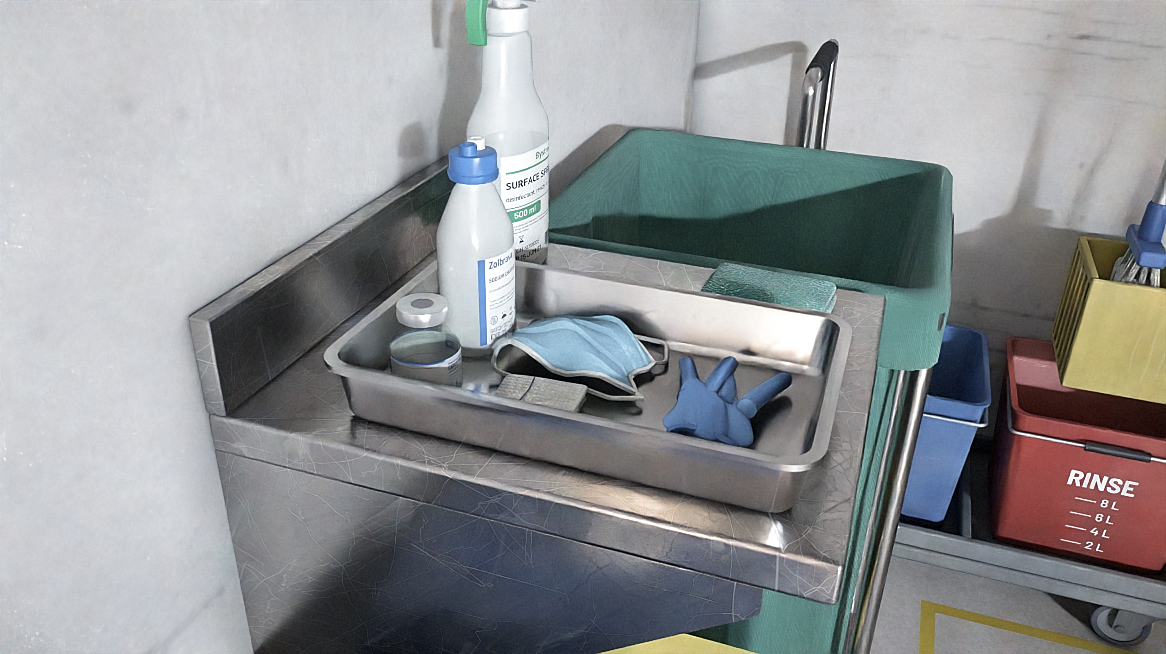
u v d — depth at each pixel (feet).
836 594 1.664
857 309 2.510
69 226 1.596
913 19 5.388
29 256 1.531
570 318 2.254
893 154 5.747
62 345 1.625
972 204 5.719
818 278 2.734
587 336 2.122
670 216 4.115
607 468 1.815
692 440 1.700
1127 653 5.264
